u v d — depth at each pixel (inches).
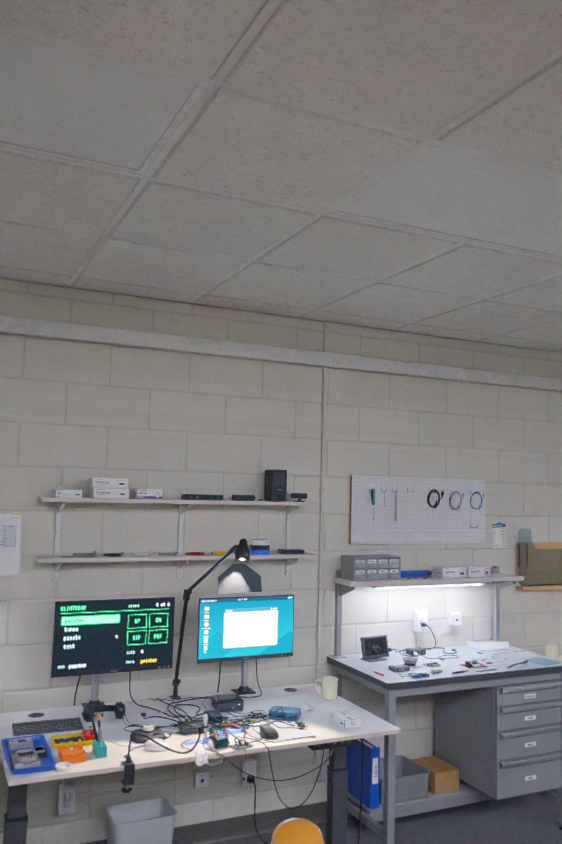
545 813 163.33
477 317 157.10
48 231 110.18
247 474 154.98
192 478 149.74
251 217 102.17
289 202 96.50
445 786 155.51
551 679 156.82
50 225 107.52
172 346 147.87
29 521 136.04
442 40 60.85
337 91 69.10
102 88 70.50
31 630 134.86
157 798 136.63
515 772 150.83
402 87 68.12
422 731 168.38
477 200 95.11
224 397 153.90
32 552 135.89
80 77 68.68
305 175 87.97
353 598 163.33
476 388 181.90
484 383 182.86
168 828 129.58
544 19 57.81
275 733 119.77
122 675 141.12
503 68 64.64
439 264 120.99
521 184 89.82
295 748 155.01
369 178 88.81
